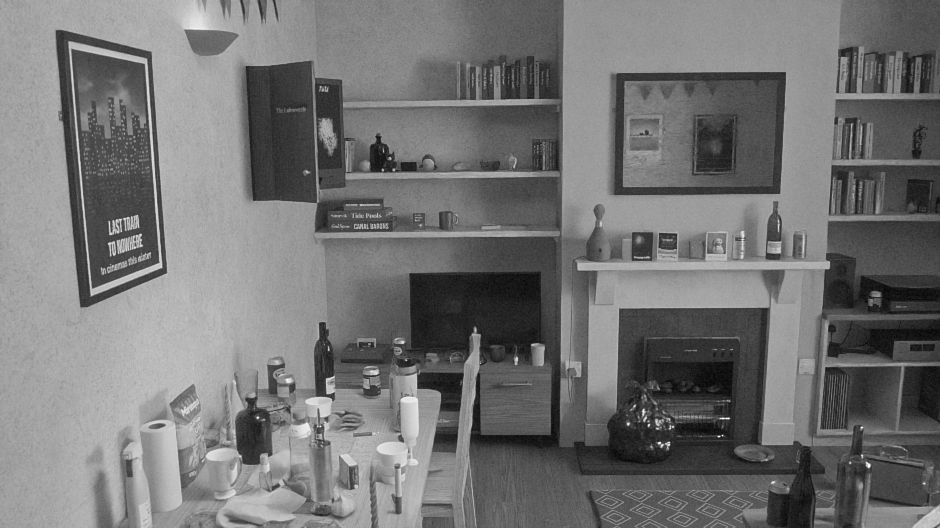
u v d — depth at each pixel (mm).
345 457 2137
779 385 4038
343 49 4235
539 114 4255
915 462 3433
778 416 4067
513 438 4334
